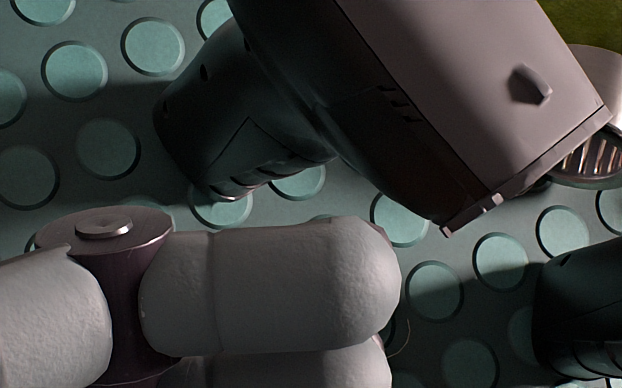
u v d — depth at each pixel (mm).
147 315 114
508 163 243
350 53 251
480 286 409
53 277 110
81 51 388
